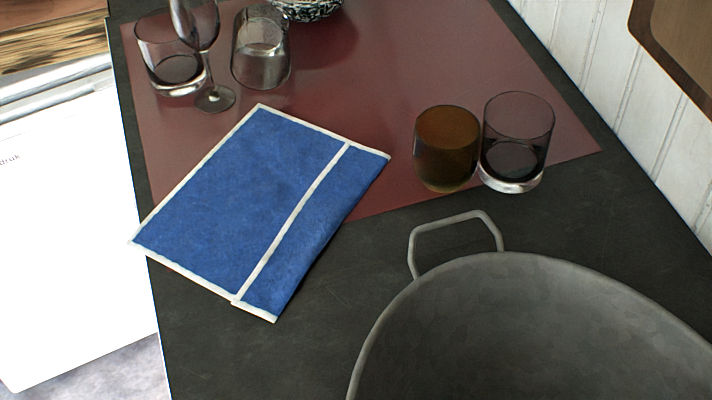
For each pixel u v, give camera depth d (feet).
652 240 2.766
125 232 4.928
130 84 3.451
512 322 2.783
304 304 2.632
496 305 2.748
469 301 2.722
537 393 2.919
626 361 2.641
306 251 2.753
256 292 2.654
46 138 4.129
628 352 2.621
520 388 2.928
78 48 3.915
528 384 2.911
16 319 4.983
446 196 2.940
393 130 3.188
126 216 4.834
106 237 4.875
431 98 3.314
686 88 2.518
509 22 3.669
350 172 3.016
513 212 2.876
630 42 2.866
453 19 3.693
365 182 2.978
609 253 2.734
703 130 2.578
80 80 4.144
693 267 2.680
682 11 2.381
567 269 2.619
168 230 2.858
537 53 3.505
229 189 2.986
